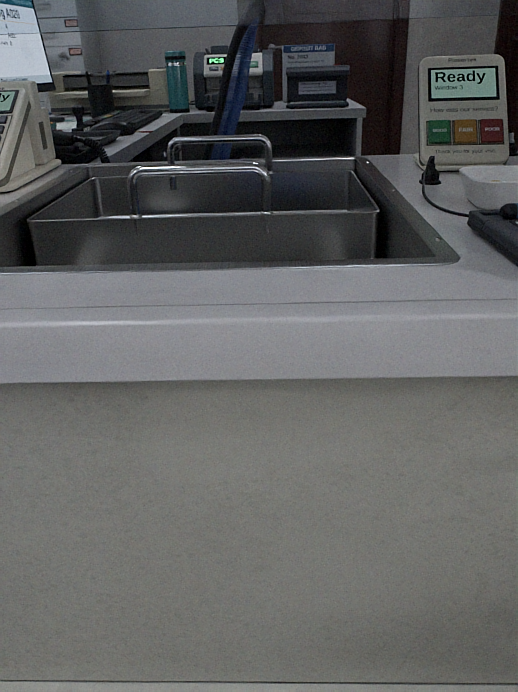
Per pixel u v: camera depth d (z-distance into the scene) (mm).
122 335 345
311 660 496
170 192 877
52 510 435
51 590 470
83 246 647
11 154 710
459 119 737
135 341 346
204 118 1994
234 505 428
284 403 391
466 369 347
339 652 490
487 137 721
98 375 356
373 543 440
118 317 347
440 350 342
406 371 349
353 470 412
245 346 345
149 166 610
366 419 394
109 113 1804
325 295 368
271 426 399
